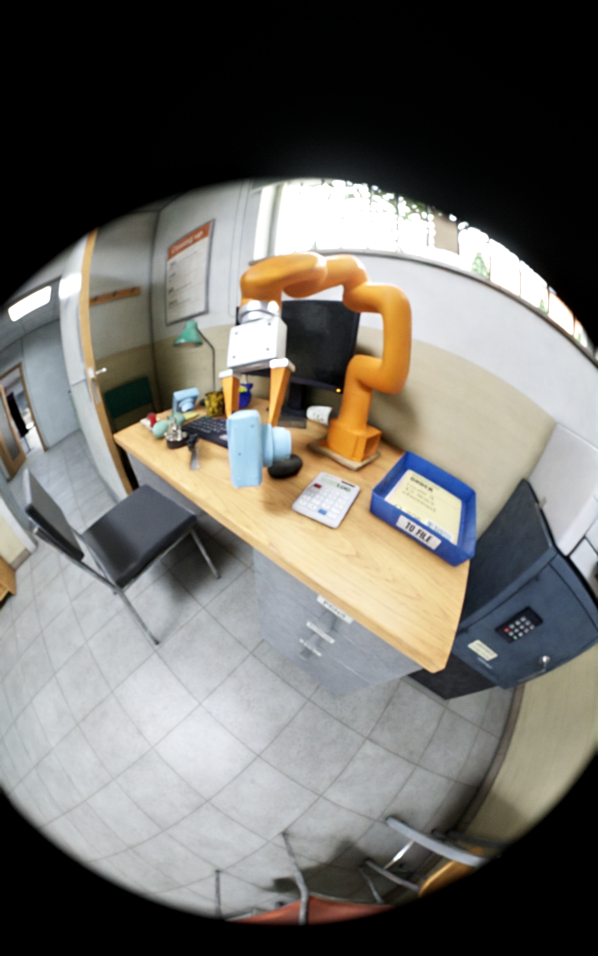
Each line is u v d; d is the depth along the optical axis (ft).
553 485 0.864
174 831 1.152
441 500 1.712
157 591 3.625
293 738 2.400
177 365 3.768
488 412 1.379
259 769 2.082
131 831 0.875
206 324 2.630
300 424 2.324
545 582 0.881
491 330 0.745
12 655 2.044
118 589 2.087
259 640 3.280
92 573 1.704
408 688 2.827
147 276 1.854
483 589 1.553
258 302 0.735
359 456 1.862
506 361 0.868
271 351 0.883
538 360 0.547
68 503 5.018
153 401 4.908
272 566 1.545
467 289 0.546
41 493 1.374
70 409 8.516
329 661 1.977
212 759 2.104
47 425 7.459
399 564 1.261
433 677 2.532
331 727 2.506
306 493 1.516
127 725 2.160
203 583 3.813
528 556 1.015
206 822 1.400
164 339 3.377
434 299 0.897
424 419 1.955
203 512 4.853
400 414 2.111
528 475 1.370
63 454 7.475
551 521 0.843
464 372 1.298
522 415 1.090
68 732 1.706
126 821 0.998
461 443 1.813
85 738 1.775
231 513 1.431
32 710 1.597
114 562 2.181
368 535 1.390
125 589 2.178
